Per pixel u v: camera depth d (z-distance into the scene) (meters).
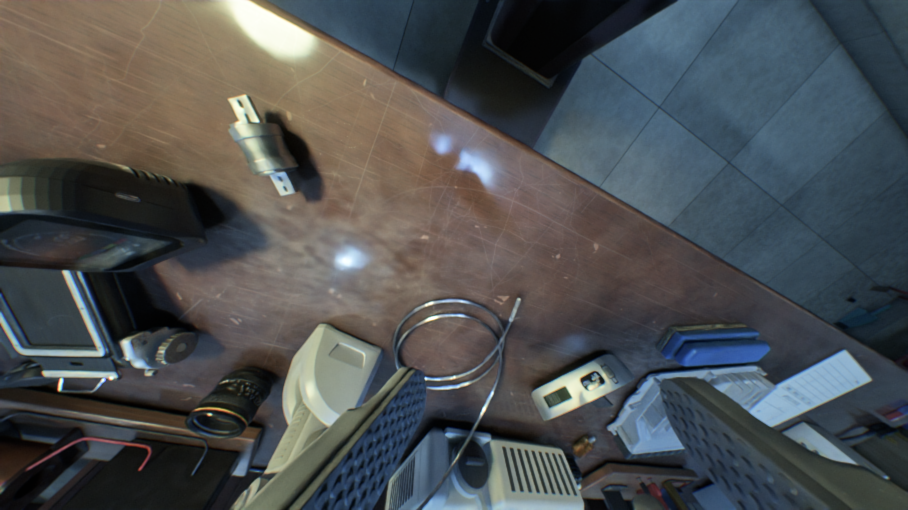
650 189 1.136
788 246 1.375
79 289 0.165
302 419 0.186
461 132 0.162
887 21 0.765
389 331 0.253
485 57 0.651
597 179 1.094
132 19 0.123
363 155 0.165
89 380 0.260
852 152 1.109
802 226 1.309
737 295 0.263
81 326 0.176
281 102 0.146
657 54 0.869
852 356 0.346
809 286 1.563
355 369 0.227
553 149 1.014
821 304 1.668
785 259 1.425
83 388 0.266
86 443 0.283
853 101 0.993
